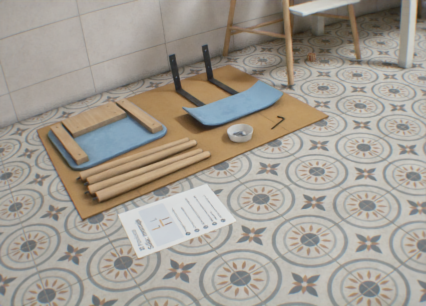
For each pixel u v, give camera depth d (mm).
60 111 2030
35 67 1931
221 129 1715
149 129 1721
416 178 1342
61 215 1372
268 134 1649
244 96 1892
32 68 1926
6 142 1831
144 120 1761
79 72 2053
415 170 1376
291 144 1589
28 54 1889
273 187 1390
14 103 1946
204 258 1163
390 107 1747
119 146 1654
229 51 2440
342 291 1013
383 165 1421
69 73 2029
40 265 1186
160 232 1265
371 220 1209
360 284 1023
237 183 1428
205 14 2268
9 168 1646
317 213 1264
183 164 1504
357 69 2097
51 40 1919
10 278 1147
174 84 2037
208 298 1046
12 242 1277
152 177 1456
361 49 2322
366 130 1617
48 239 1279
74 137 1747
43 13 1848
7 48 1827
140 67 2208
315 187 1366
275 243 1182
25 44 1863
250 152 1572
